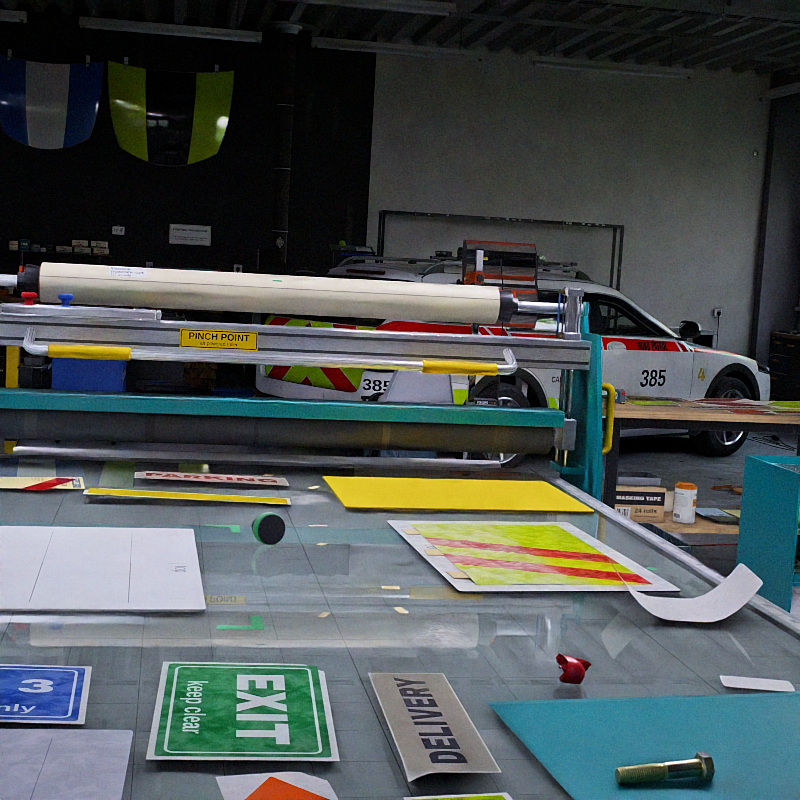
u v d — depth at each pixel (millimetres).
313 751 1494
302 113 13415
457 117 13696
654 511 6188
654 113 14060
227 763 1478
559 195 13980
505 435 3512
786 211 14297
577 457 3629
